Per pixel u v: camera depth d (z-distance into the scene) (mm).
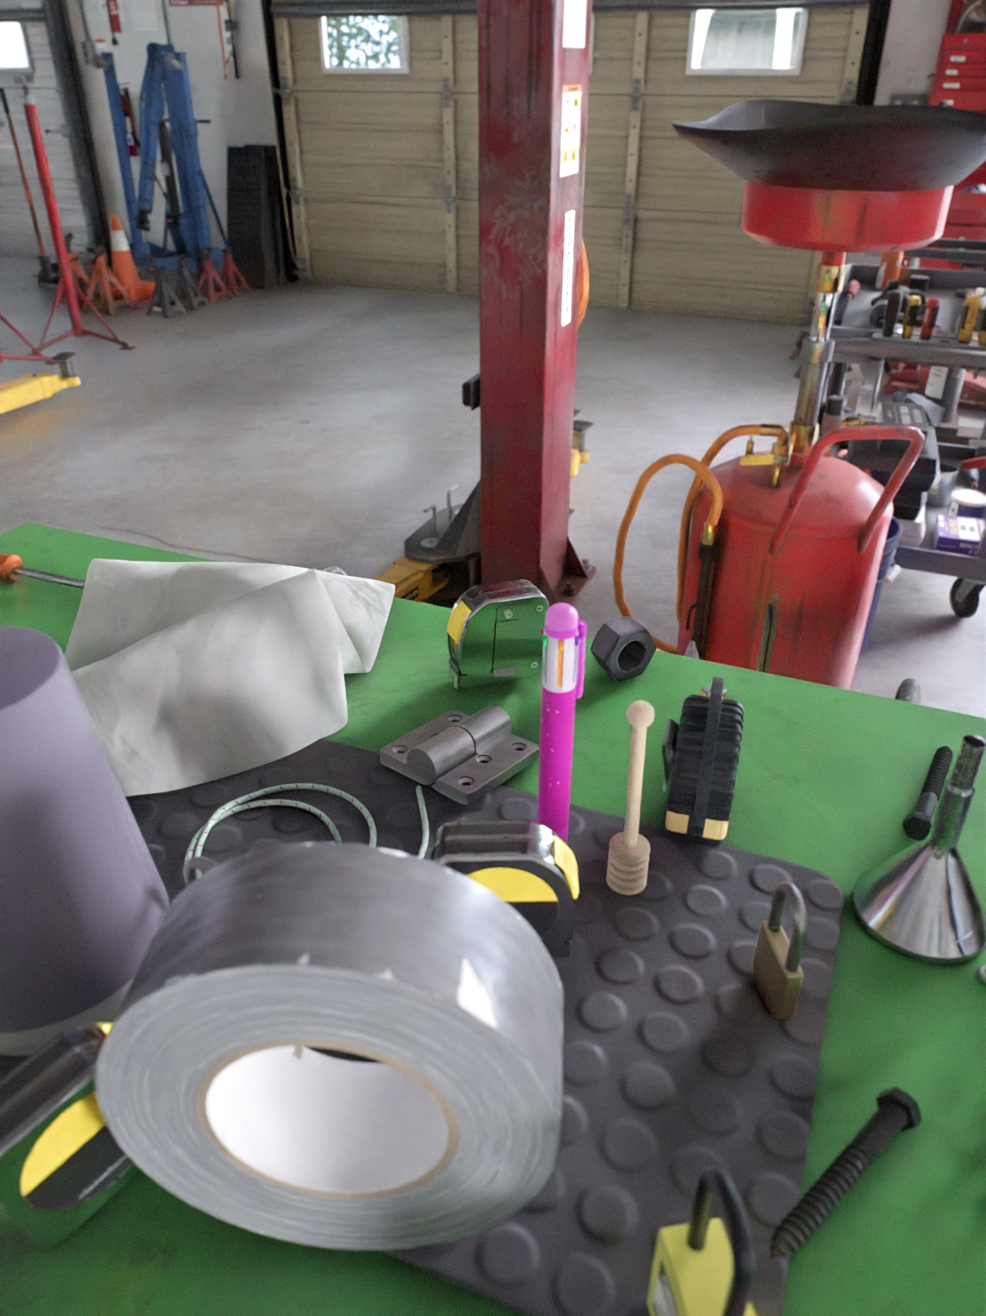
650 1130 383
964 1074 410
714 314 6208
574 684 448
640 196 6082
